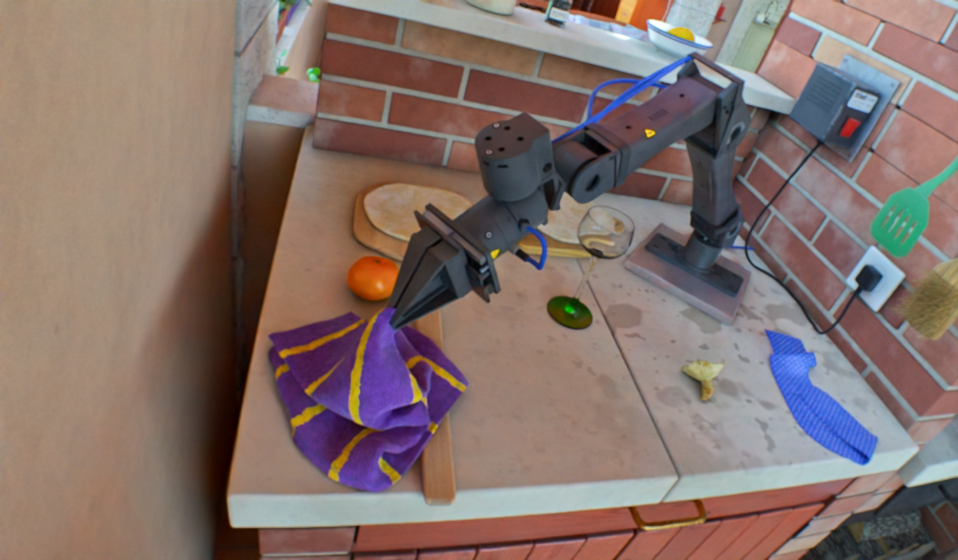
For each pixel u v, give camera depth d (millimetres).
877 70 963
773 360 884
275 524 507
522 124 541
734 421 750
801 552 1109
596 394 716
